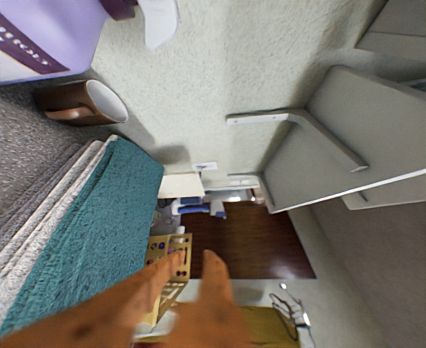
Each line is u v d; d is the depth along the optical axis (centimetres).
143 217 22.2
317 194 26.3
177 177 34.5
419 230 76.0
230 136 35.5
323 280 126.0
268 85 22.7
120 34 16.1
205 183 73.7
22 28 9.9
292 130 32.1
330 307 114.6
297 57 19.0
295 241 137.7
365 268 109.4
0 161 14.8
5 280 10.6
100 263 14.0
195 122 30.2
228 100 25.2
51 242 12.0
